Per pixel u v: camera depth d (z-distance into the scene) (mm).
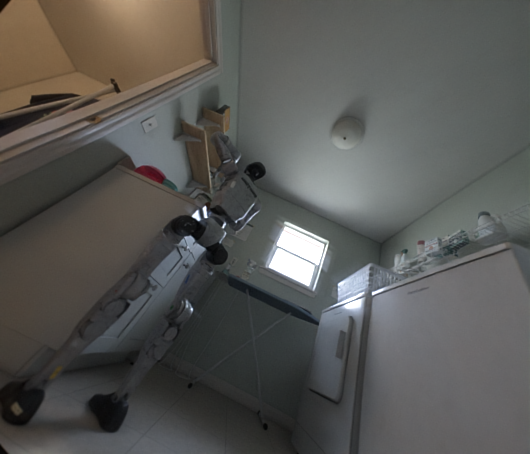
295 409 1776
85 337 603
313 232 2873
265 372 1873
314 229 2906
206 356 1848
